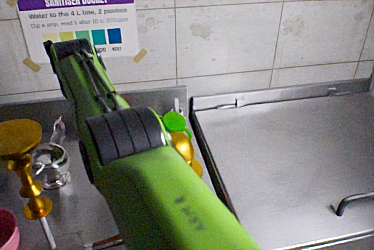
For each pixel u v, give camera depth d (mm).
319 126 958
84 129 355
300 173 799
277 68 1028
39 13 795
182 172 281
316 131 938
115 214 290
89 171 351
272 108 1036
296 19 948
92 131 345
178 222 231
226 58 972
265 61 1005
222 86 1024
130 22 853
